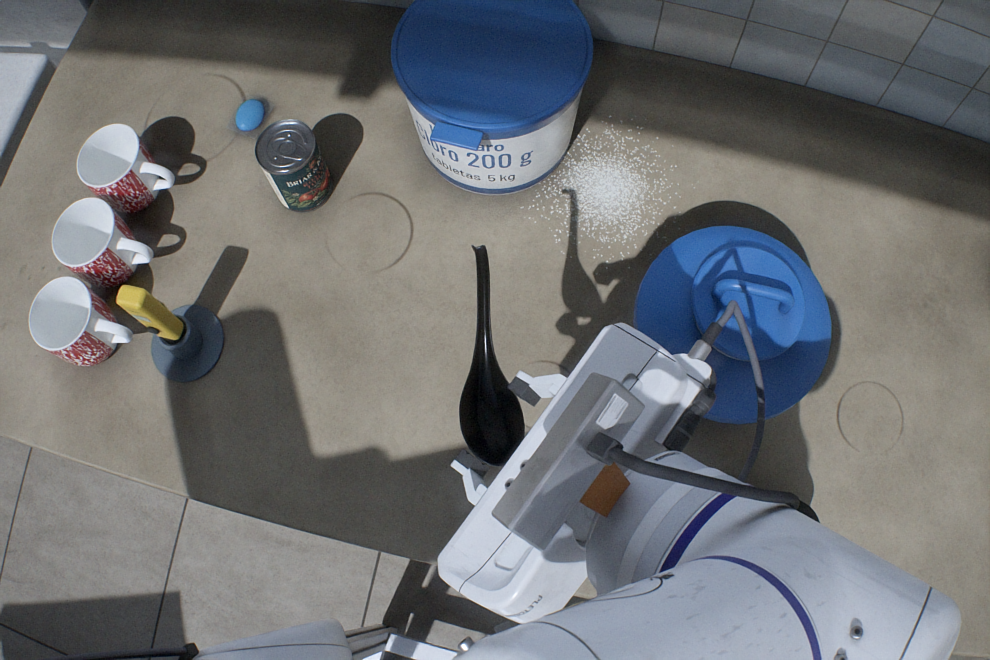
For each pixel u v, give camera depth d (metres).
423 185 0.949
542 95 0.790
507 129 0.781
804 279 0.728
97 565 1.691
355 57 1.004
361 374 0.885
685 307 0.715
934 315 0.900
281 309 0.907
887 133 0.971
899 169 0.956
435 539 0.835
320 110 0.981
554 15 0.819
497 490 0.523
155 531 1.715
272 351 0.893
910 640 0.325
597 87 0.987
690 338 0.708
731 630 0.305
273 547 1.708
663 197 0.943
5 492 1.736
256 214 0.941
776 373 0.701
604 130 0.969
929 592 0.350
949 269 0.917
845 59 0.914
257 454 0.861
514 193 0.945
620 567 0.429
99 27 1.036
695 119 0.973
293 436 0.866
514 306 0.906
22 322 0.907
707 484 0.380
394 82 0.991
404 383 0.882
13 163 0.973
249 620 1.662
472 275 0.916
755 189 0.946
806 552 0.372
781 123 0.973
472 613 1.668
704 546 0.398
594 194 0.944
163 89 0.998
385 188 0.949
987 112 0.912
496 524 0.511
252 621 1.661
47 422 0.870
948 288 0.910
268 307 0.908
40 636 1.638
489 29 0.814
